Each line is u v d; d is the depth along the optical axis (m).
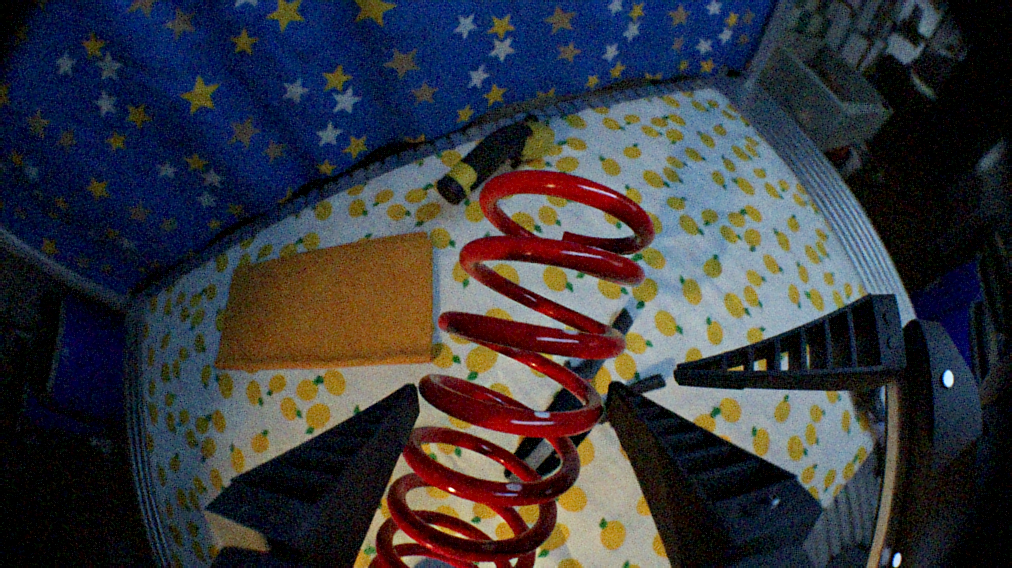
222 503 0.051
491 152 0.399
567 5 0.428
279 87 0.384
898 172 1.424
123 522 0.940
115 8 0.130
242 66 0.330
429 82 0.481
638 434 0.095
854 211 0.463
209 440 0.408
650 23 0.498
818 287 0.415
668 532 0.064
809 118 0.711
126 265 0.496
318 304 0.470
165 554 0.315
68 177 0.241
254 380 0.444
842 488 0.280
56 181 0.226
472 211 0.520
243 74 0.343
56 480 0.965
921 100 0.625
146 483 0.373
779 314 0.409
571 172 0.534
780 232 0.461
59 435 1.034
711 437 0.077
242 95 0.373
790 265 0.436
